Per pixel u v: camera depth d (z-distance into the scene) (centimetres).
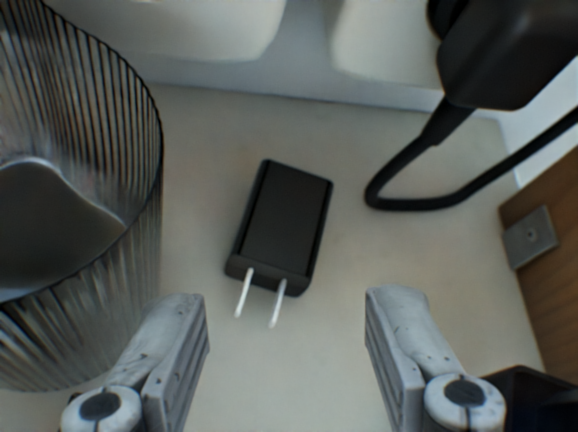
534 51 12.2
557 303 19.7
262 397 17.3
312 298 19.4
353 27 14.8
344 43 15.3
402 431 8.4
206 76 22.3
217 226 19.8
